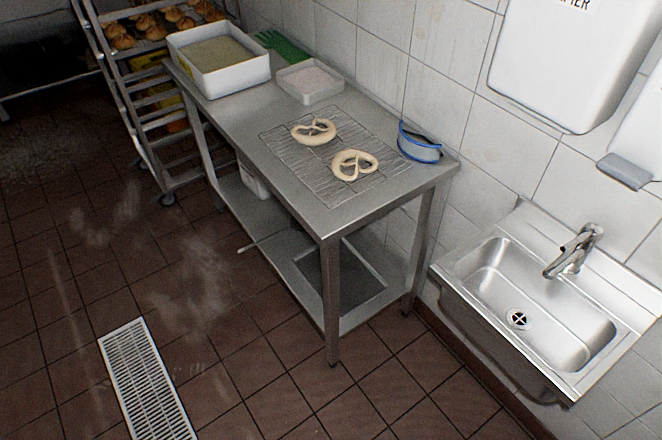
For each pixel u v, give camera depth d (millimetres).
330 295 1316
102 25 1891
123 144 2746
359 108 1440
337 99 1478
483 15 974
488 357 1588
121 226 2269
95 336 1843
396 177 1205
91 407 1641
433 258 1602
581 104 760
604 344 950
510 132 1055
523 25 784
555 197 1029
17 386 1699
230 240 2195
